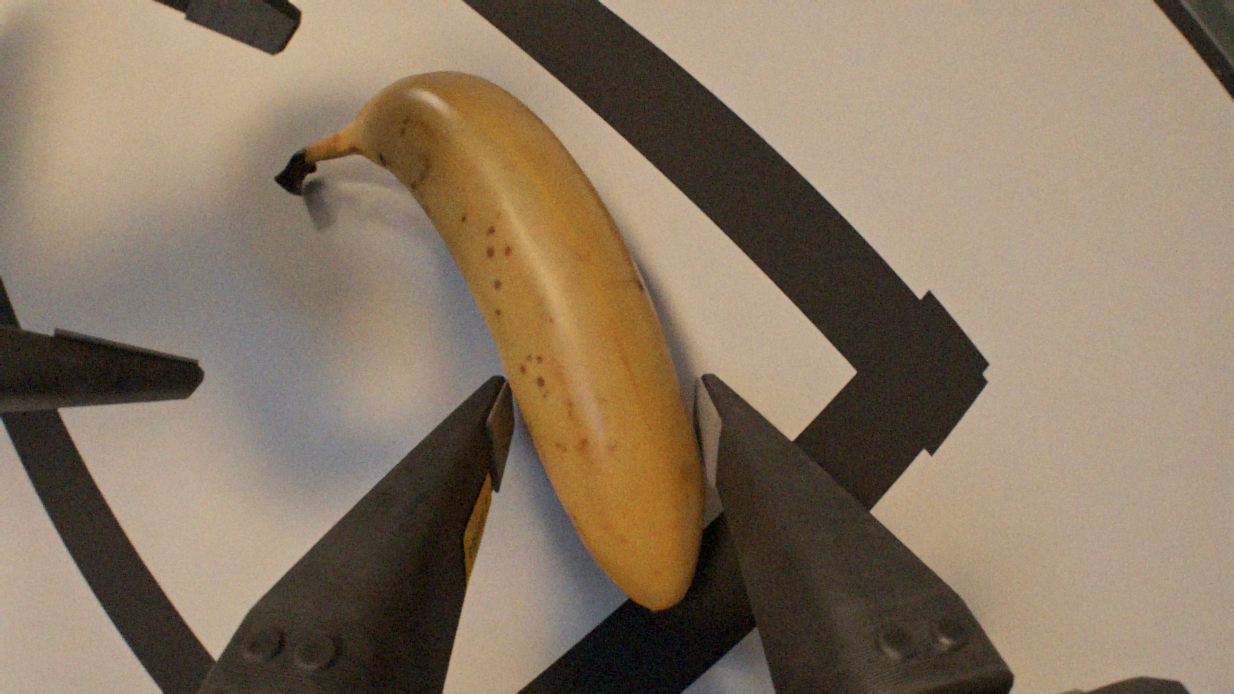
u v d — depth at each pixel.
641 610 0.131
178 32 0.147
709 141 0.145
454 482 0.079
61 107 0.143
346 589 0.052
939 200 0.146
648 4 0.150
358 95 0.145
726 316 0.140
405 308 0.138
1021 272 0.144
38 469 0.128
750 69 0.148
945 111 0.150
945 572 0.134
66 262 0.136
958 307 0.142
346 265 0.139
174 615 0.125
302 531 0.131
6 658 0.119
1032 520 0.136
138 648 0.123
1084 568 0.135
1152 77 0.158
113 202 0.139
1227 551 0.136
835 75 0.149
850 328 0.140
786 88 0.148
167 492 0.130
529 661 0.129
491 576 0.131
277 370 0.135
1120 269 0.146
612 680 0.129
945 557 0.134
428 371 0.136
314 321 0.137
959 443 0.138
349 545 0.060
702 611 0.131
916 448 0.137
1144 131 0.154
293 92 0.144
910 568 0.056
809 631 0.054
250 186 0.141
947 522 0.136
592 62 0.147
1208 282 0.148
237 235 0.139
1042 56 0.155
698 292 0.140
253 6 0.089
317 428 0.134
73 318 0.134
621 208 0.142
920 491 0.136
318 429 0.134
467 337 0.138
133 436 0.131
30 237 0.137
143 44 0.146
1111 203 0.149
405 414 0.135
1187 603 0.134
